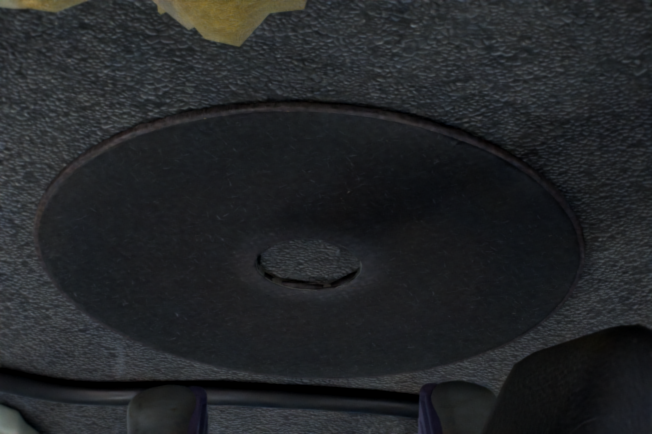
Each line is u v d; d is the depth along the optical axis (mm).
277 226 295
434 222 292
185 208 291
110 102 264
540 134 268
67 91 261
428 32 243
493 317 326
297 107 260
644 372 95
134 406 247
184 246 304
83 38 248
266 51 249
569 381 99
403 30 243
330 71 253
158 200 288
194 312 329
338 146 270
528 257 303
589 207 289
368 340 339
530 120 264
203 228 297
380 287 316
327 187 282
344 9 239
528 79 253
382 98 260
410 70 252
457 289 316
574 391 97
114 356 356
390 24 242
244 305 326
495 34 243
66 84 259
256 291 320
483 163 273
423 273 310
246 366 353
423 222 292
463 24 241
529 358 112
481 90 257
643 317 328
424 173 276
